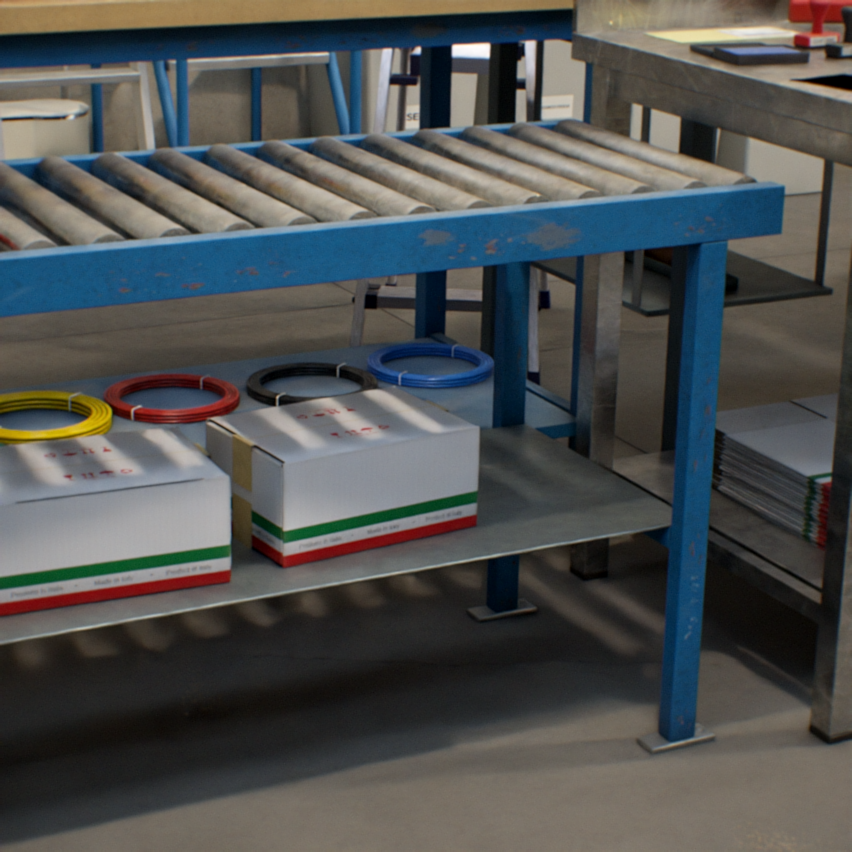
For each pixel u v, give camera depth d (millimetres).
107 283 2214
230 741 2764
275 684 2931
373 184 2506
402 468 2588
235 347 4516
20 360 4391
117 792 2625
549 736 2797
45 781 2649
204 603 2427
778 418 3224
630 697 2915
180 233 2274
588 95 3358
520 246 2438
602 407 3228
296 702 2878
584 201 2477
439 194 2489
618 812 2604
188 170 2588
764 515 3080
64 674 2948
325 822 2564
